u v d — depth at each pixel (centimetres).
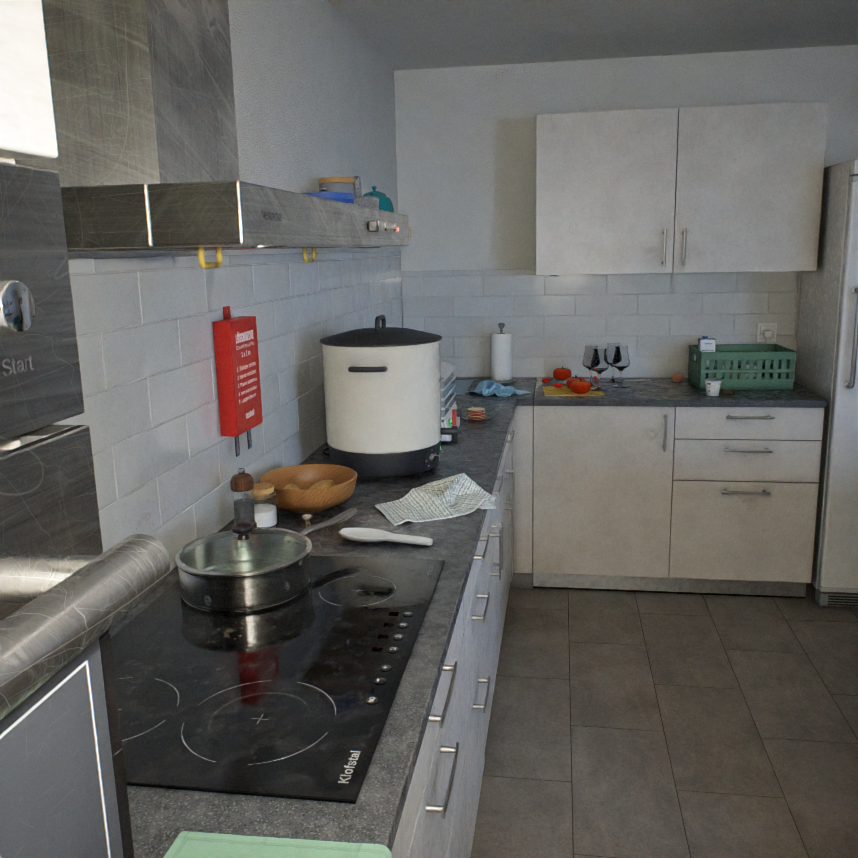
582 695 292.0
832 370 340.3
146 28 107.1
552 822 227.8
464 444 277.5
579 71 385.7
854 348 326.5
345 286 309.2
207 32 125.4
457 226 408.7
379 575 165.6
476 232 407.9
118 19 107.4
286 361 243.3
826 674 302.4
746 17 318.1
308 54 264.2
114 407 149.6
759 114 345.8
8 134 30.9
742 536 358.7
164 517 169.0
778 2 299.2
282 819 95.6
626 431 356.9
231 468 203.3
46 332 33.2
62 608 24.8
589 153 359.0
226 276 199.1
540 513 370.2
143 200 80.4
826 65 369.9
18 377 31.6
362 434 231.3
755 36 347.7
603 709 282.9
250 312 214.7
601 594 376.3
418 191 408.0
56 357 33.9
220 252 107.3
